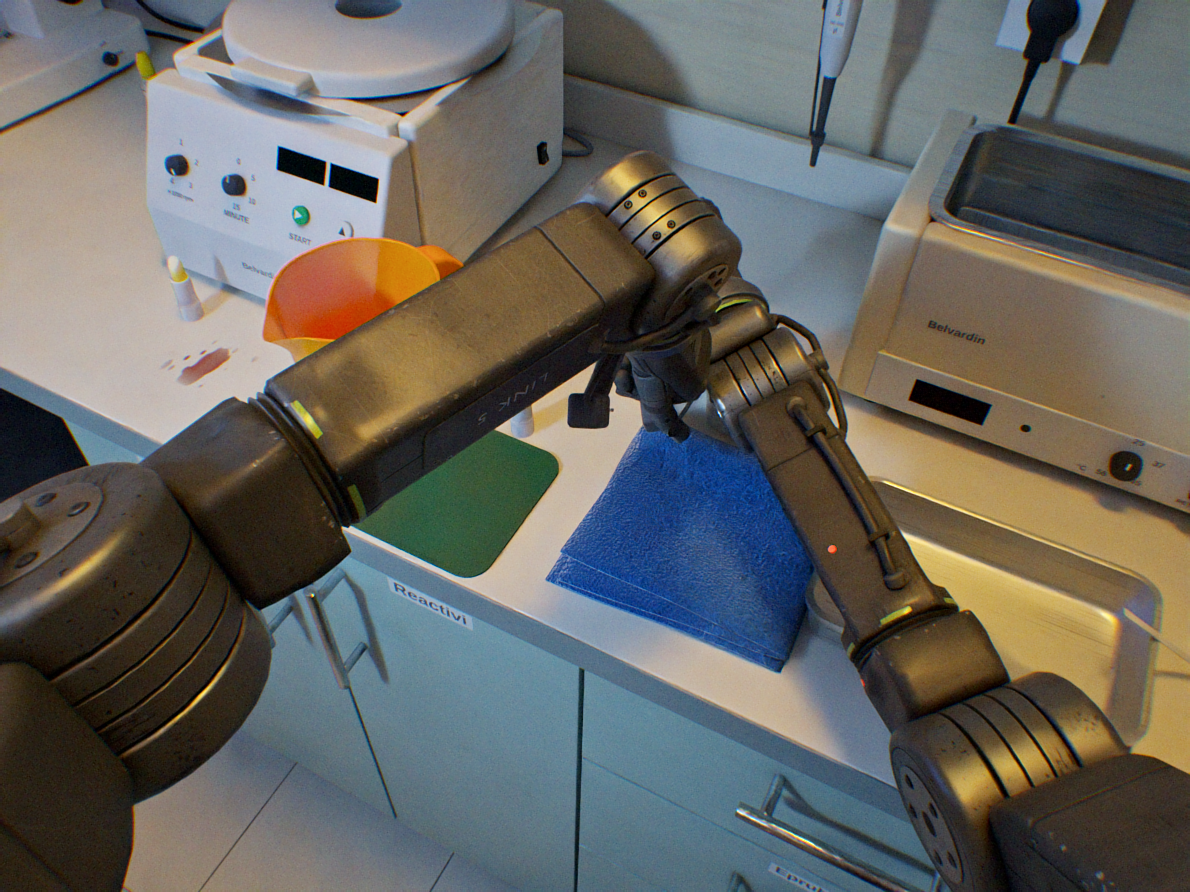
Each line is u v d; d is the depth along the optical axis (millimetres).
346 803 1460
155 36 1225
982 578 684
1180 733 607
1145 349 641
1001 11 821
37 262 911
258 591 347
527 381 410
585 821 976
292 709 1213
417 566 683
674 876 962
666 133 1042
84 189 997
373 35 793
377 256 714
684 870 937
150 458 363
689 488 724
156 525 300
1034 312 662
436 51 778
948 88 886
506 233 959
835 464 556
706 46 972
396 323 383
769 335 630
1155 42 781
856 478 555
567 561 676
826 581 536
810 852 671
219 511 329
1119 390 671
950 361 722
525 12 888
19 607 269
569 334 403
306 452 356
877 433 782
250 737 1529
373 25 804
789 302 895
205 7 1241
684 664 633
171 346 833
